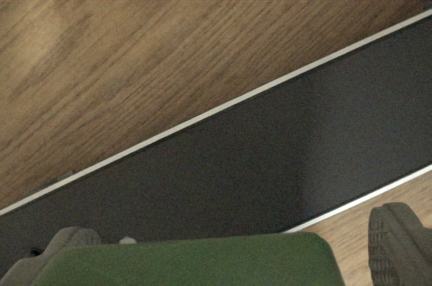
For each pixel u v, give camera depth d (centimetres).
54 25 28.1
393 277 12.0
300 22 26.4
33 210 23.6
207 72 27.2
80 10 27.8
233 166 22.3
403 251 11.0
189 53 27.2
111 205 23.0
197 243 5.2
